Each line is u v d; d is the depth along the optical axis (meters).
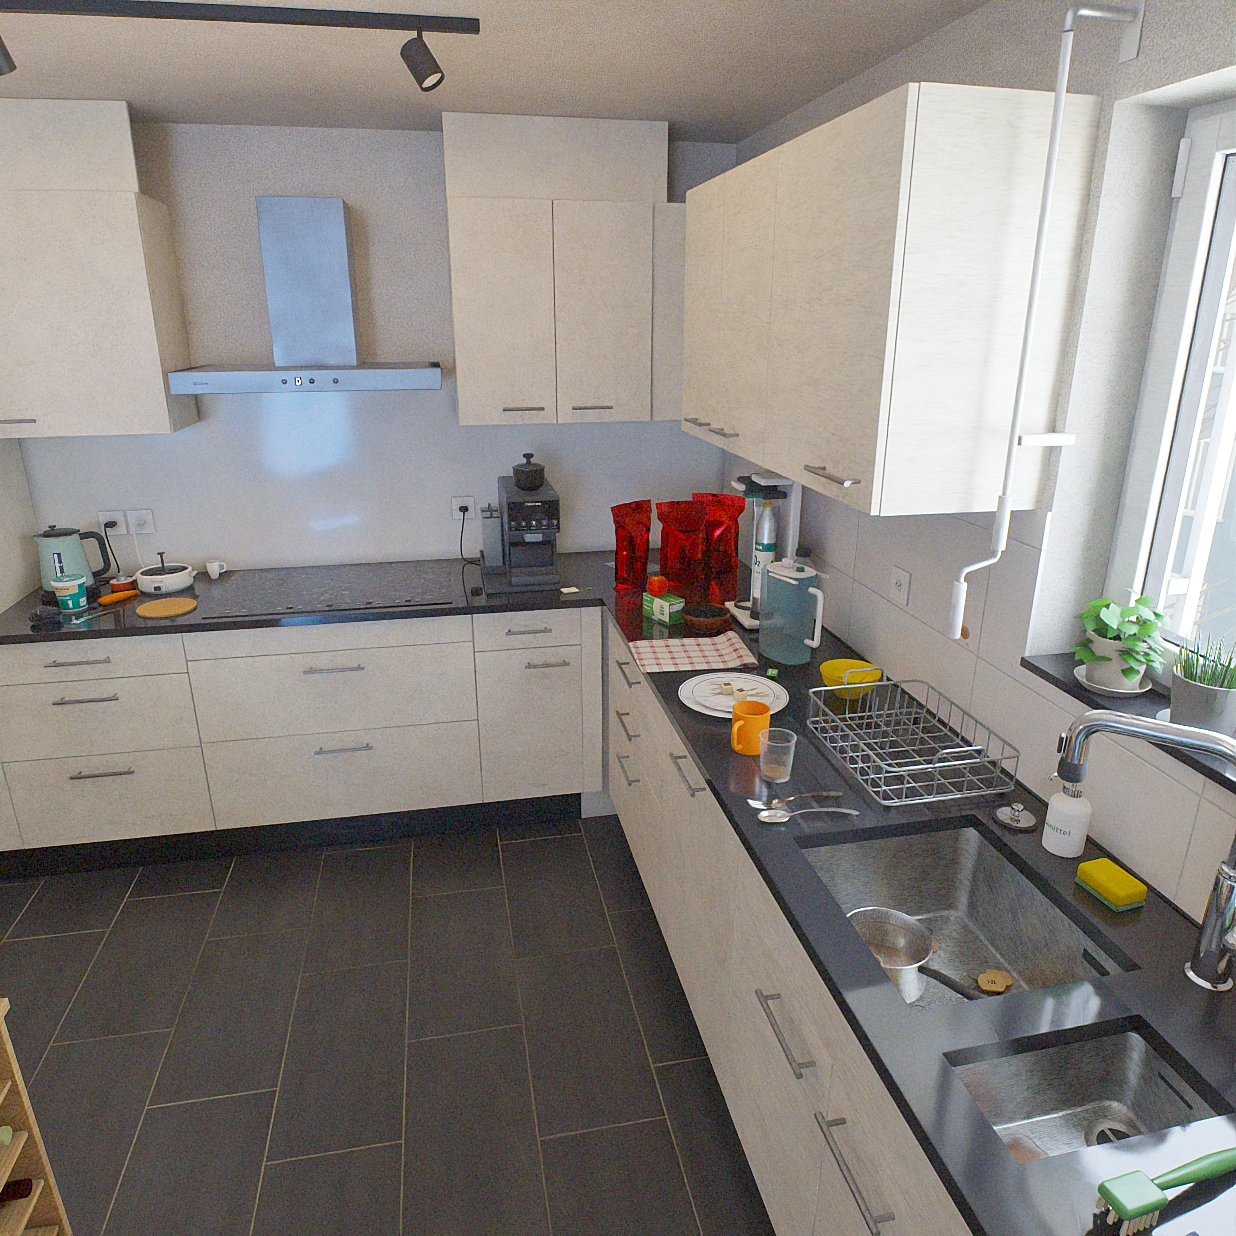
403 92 2.400
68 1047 2.216
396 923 2.696
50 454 2.974
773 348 1.978
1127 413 1.588
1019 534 1.706
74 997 2.383
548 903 2.793
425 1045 2.239
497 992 2.420
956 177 1.414
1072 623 1.714
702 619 2.540
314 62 2.108
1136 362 1.558
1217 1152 0.933
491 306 2.790
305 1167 1.907
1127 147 1.426
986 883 1.620
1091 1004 1.180
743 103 2.525
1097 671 1.535
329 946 2.594
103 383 2.628
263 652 2.755
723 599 2.898
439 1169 1.906
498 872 2.949
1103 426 1.586
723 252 2.268
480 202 2.685
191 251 2.873
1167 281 1.472
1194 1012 1.163
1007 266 1.481
